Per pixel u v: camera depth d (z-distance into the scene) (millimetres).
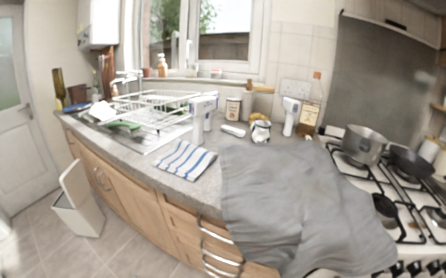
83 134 495
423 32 243
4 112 513
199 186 311
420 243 121
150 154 409
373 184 347
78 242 710
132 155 396
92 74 1182
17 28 403
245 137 553
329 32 486
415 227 168
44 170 965
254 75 800
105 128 573
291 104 519
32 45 537
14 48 453
